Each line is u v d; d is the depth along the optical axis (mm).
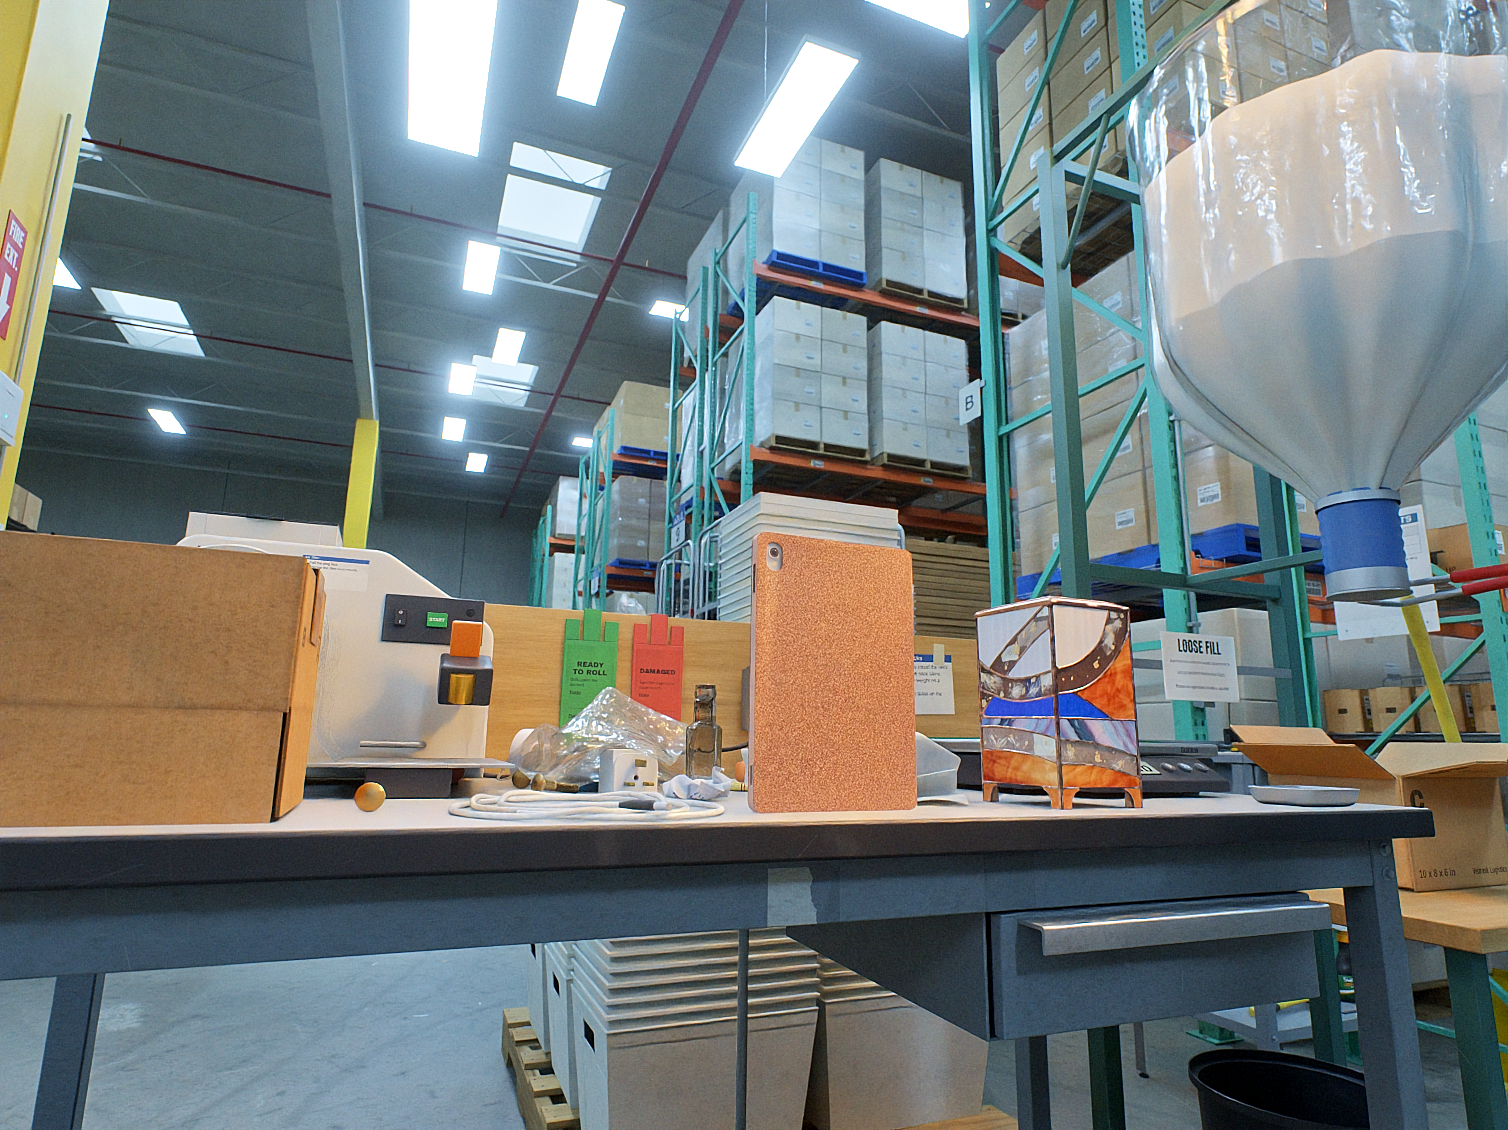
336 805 726
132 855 504
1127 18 3560
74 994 968
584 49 7480
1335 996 1718
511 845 584
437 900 590
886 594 826
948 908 740
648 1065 1607
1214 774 1111
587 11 7088
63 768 538
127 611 566
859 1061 1816
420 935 582
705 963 1674
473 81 4186
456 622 1010
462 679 966
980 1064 1934
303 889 561
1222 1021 2249
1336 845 937
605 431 14620
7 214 2015
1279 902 872
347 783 1038
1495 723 2442
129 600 568
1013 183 4568
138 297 14591
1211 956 840
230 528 1010
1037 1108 1410
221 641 584
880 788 785
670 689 1344
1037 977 760
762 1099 1691
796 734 758
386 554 1050
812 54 5211
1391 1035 920
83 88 2352
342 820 604
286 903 556
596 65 7656
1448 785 1299
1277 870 897
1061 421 1729
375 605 1034
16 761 530
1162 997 808
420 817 637
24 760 532
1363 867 947
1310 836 879
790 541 789
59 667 547
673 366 9922
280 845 533
